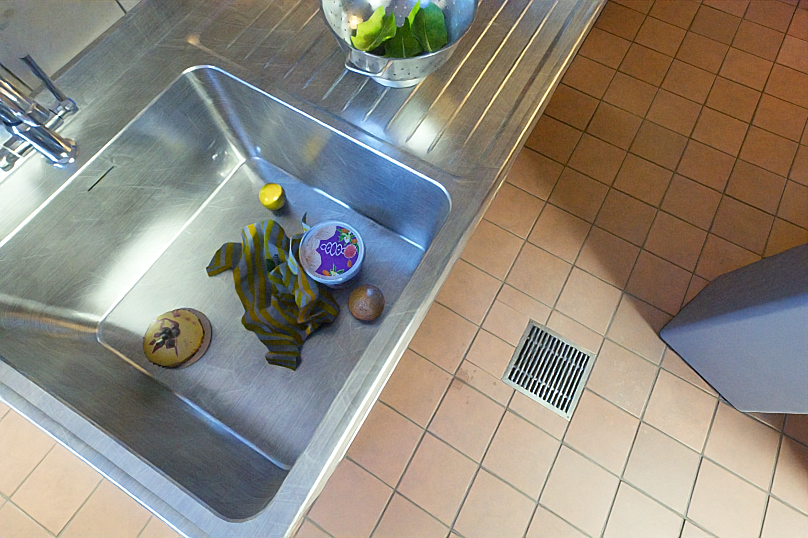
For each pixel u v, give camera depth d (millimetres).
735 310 1132
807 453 1324
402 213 810
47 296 707
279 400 781
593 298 1492
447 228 625
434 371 1391
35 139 602
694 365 1381
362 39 712
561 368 1493
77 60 651
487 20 789
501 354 1415
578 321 1462
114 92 706
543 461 1300
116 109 694
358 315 802
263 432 761
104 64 686
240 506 532
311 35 769
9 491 1256
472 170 669
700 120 1780
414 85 731
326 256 766
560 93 1824
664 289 1508
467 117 708
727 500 1273
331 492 1260
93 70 675
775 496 1282
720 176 1681
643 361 1415
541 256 1548
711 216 1618
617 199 1639
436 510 1248
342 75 734
